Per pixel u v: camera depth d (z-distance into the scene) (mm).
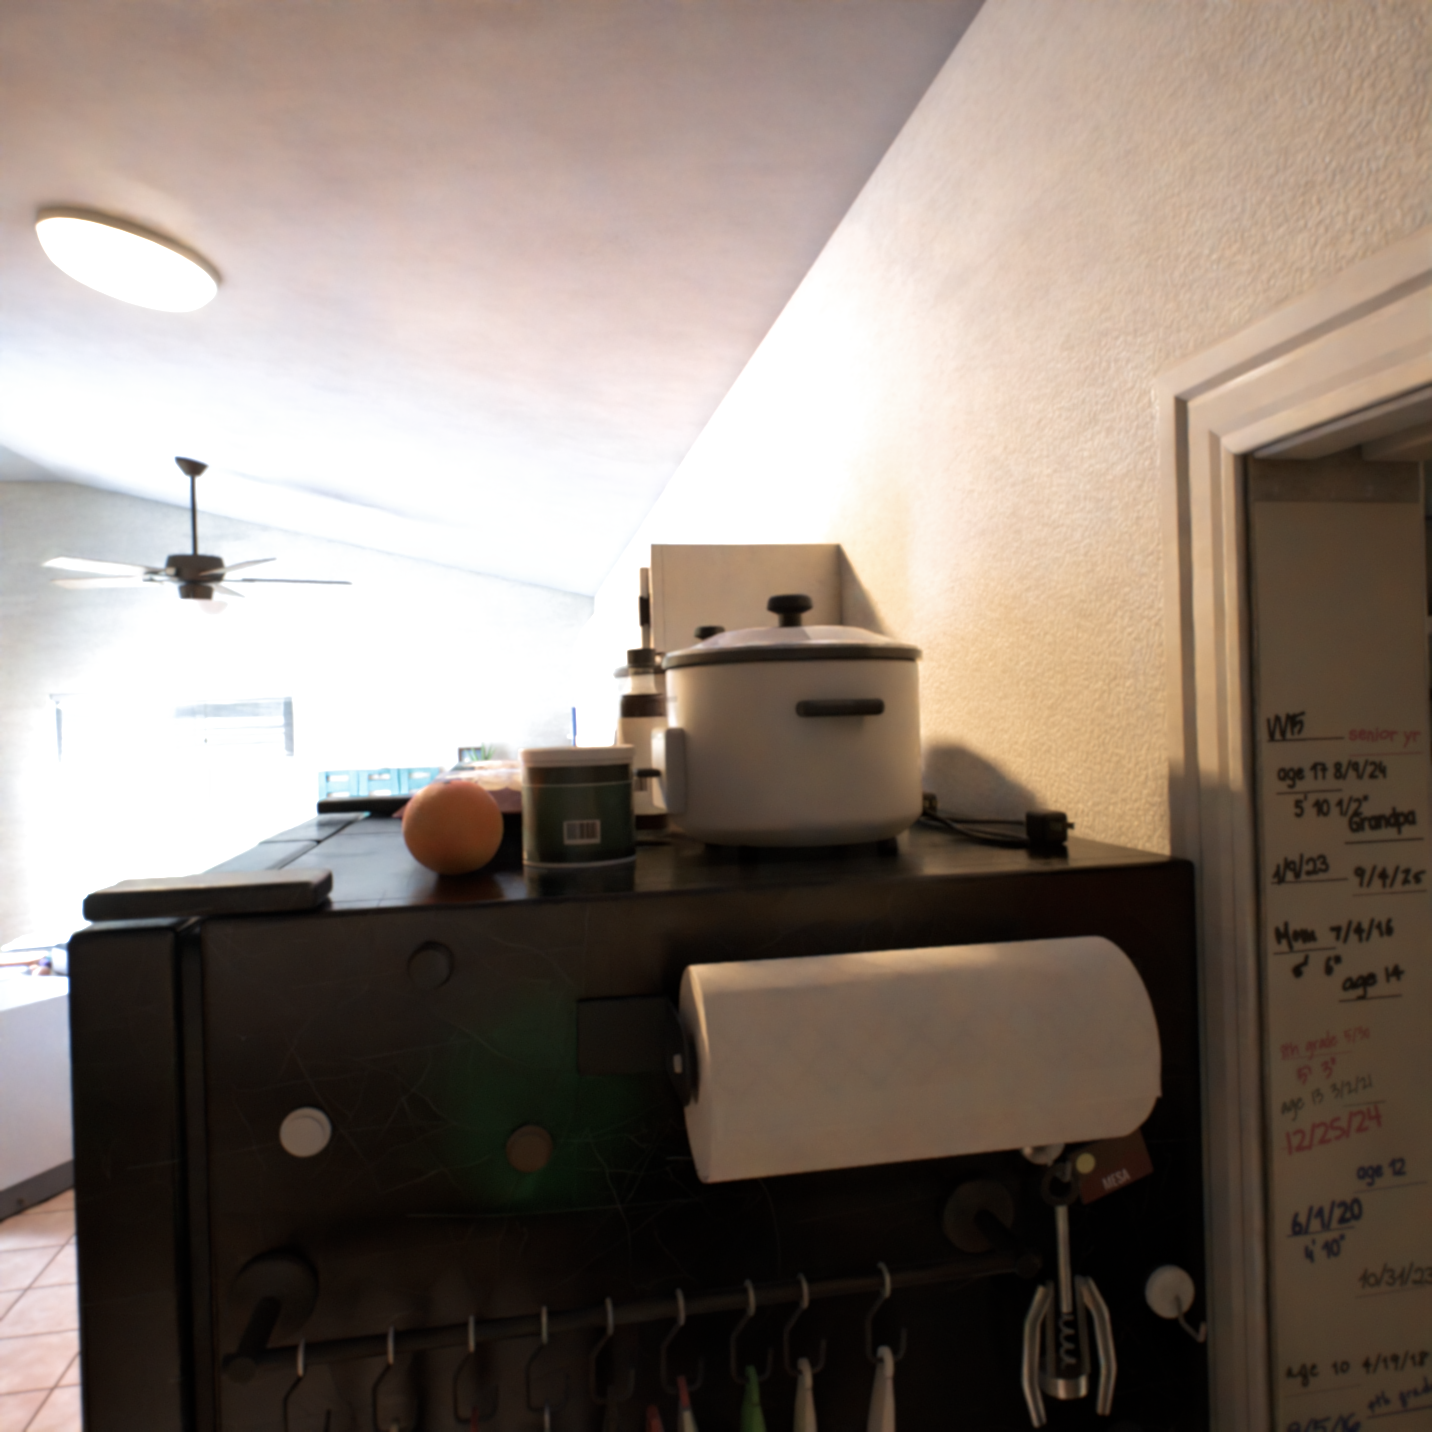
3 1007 4263
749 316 2122
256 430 3952
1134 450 929
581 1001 735
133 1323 685
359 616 6476
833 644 898
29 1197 4318
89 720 6218
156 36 1558
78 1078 680
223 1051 696
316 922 707
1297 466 793
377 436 3685
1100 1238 812
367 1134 712
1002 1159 797
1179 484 844
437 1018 721
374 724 6491
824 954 771
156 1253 688
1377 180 665
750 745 903
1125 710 955
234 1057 697
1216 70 810
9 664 6119
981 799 1254
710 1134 626
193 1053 702
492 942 728
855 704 875
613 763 895
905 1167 783
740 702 906
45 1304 3604
